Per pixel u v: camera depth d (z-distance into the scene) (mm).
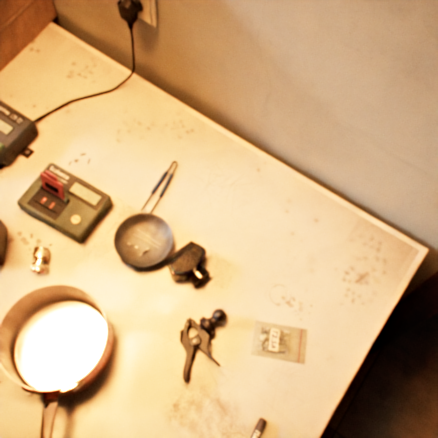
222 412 980
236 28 955
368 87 884
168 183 1129
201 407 982
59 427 964
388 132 938
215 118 1221
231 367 1007
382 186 1064
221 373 1003
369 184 1083
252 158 1163
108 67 1232
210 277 1066
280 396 992
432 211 1038
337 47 857
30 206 1071
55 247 1079
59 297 1025
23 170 1136
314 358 1018
